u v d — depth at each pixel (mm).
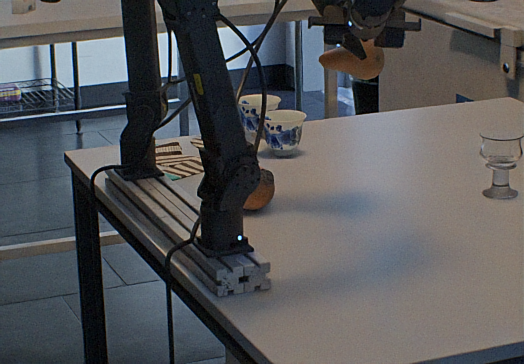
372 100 4753
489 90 3416
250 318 1824
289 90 6420
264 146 2649
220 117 1893
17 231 4533
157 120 2286
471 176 2427
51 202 4833
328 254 2057
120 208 2295
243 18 3790
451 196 2318
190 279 1969
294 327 1791
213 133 1897
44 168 5253
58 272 4152
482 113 2863
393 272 1977
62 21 3596
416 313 1827
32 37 3588
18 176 5157
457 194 2328
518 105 2925
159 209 2153
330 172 2470
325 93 3963
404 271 1980
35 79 6047
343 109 6043
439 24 3611
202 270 1956
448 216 2216
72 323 3763
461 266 1993
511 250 2053
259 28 6434
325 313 1835
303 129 2766
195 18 1821
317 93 6349
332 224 2191
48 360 3526
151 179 2311
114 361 3515
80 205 2637
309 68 6363
